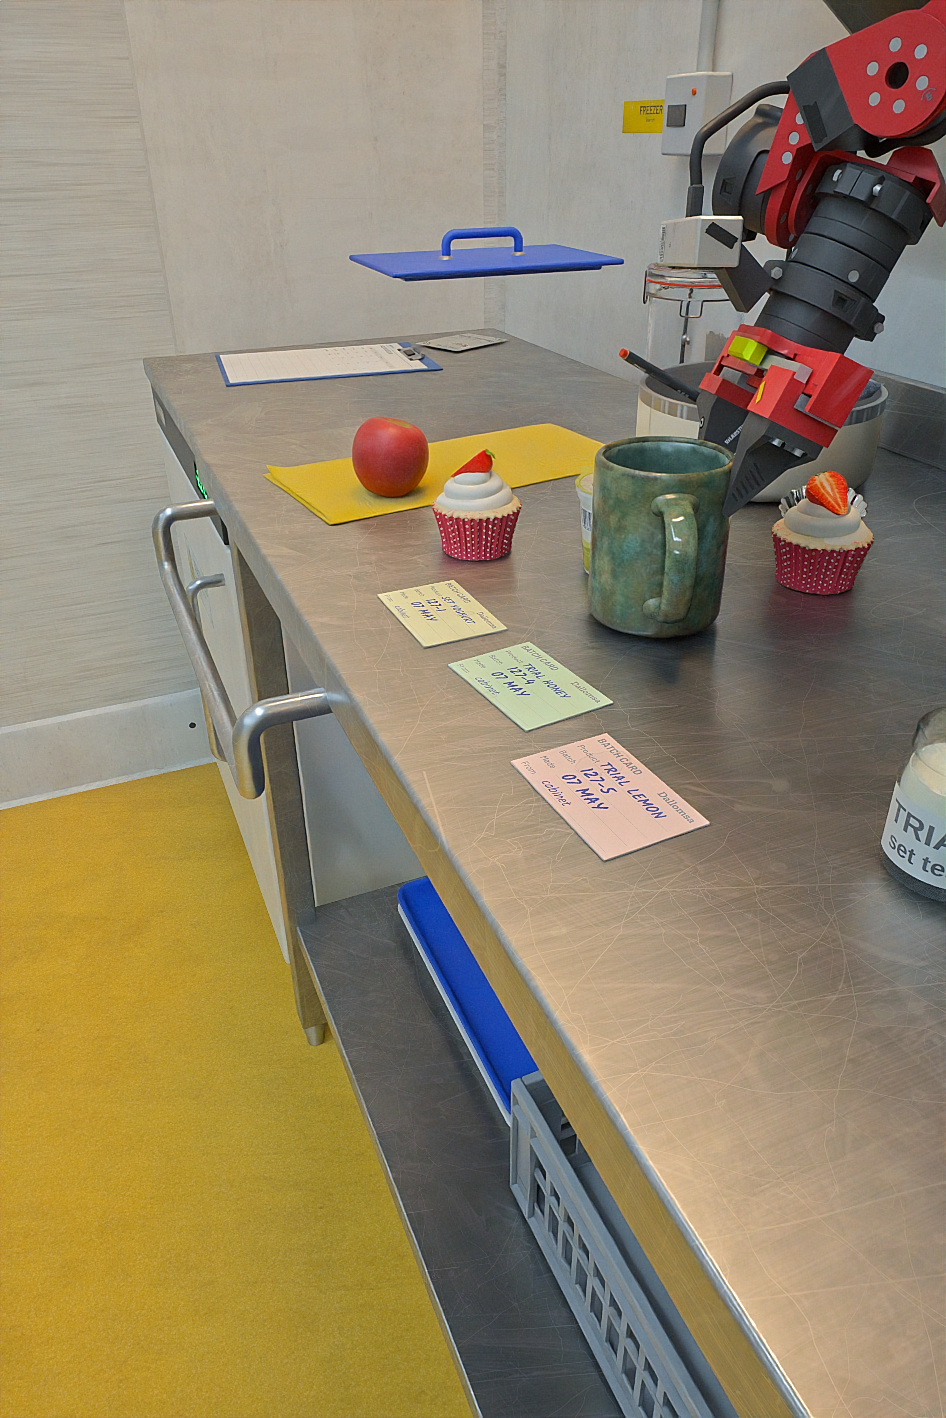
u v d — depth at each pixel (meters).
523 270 1.188
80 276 1.636
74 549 1.836
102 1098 1.390
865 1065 0.346
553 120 1.606
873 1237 0.293
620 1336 0.800
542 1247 0.933
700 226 0.522
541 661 0.607
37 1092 1.400
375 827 1.447
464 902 0.440
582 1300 0.874
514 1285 0.916
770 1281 0.282
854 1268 0.285
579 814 0.472
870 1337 0.269
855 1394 0.257
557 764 0.509
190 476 1.349
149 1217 1.237
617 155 1.458
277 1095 1.391
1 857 1.855
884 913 0.413
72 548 1.834
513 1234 0.958
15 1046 1.471
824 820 0.468
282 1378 1.076
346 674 0.599
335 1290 1.157
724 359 0.676
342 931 1.322
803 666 0.601
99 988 1.569
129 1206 1.250
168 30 1.529
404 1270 1.176
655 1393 0.759
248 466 0.972
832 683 0.583
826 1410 0.253
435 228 1.824
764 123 0.575
